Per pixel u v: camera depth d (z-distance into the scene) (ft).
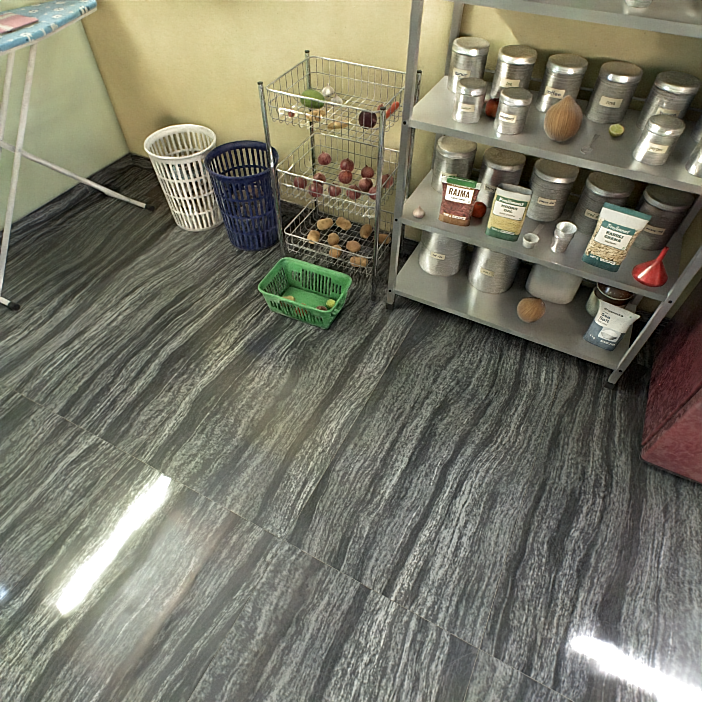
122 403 5.620
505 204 4.896
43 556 4.508
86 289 6.878
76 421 5.459
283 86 6.441
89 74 7.699
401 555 4.525
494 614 4.207
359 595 4.301
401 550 4.554
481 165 5.454
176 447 5.251
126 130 8.516
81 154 8.064
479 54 4.678
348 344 6.222
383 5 5.189
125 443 5.280
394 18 5.227
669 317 6.152
